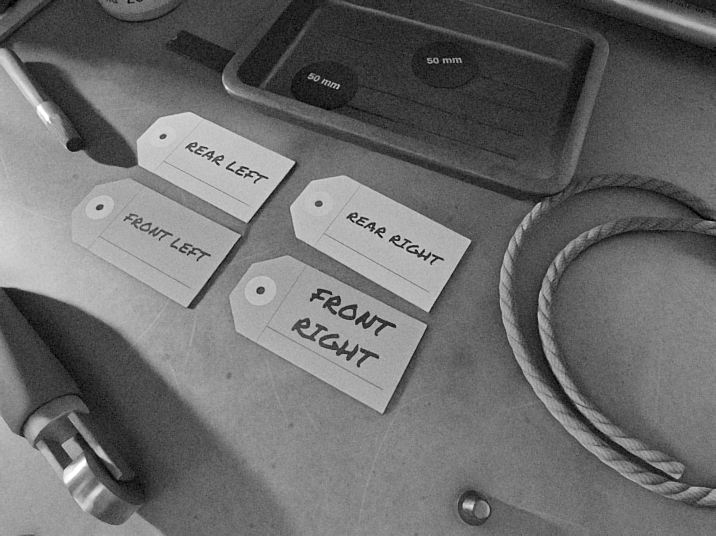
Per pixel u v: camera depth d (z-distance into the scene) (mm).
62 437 224
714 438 229
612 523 214
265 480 226
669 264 272
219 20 376
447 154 273
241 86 301
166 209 295
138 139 321
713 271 270
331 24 366
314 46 355
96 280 275
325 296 266
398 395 242
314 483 225
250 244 284
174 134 322
